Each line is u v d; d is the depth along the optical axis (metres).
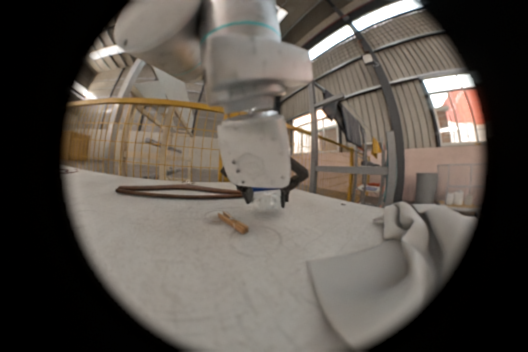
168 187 0.258
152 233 0.075
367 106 2.762
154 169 4.936
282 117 0.123
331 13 2.780
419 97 1.200
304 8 2.912
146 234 0.068
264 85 0.084
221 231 0.135
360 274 0.051
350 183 1.552
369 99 2.644
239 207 0.239
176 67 0.089
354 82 3.040
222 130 0.127
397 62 1.437
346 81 3.299
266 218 0.196
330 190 3.617
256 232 0.146
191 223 0.134
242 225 0.145
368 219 0.156
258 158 0.134
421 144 1.351
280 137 0.120
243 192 0.194
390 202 0.241
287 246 0.116
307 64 0.081
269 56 0.061
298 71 0.079
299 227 0.164
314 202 0.294
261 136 0.120
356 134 0.989
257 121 0.108
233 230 0.143
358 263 0.066
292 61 0.072
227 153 0.141
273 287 0.056
